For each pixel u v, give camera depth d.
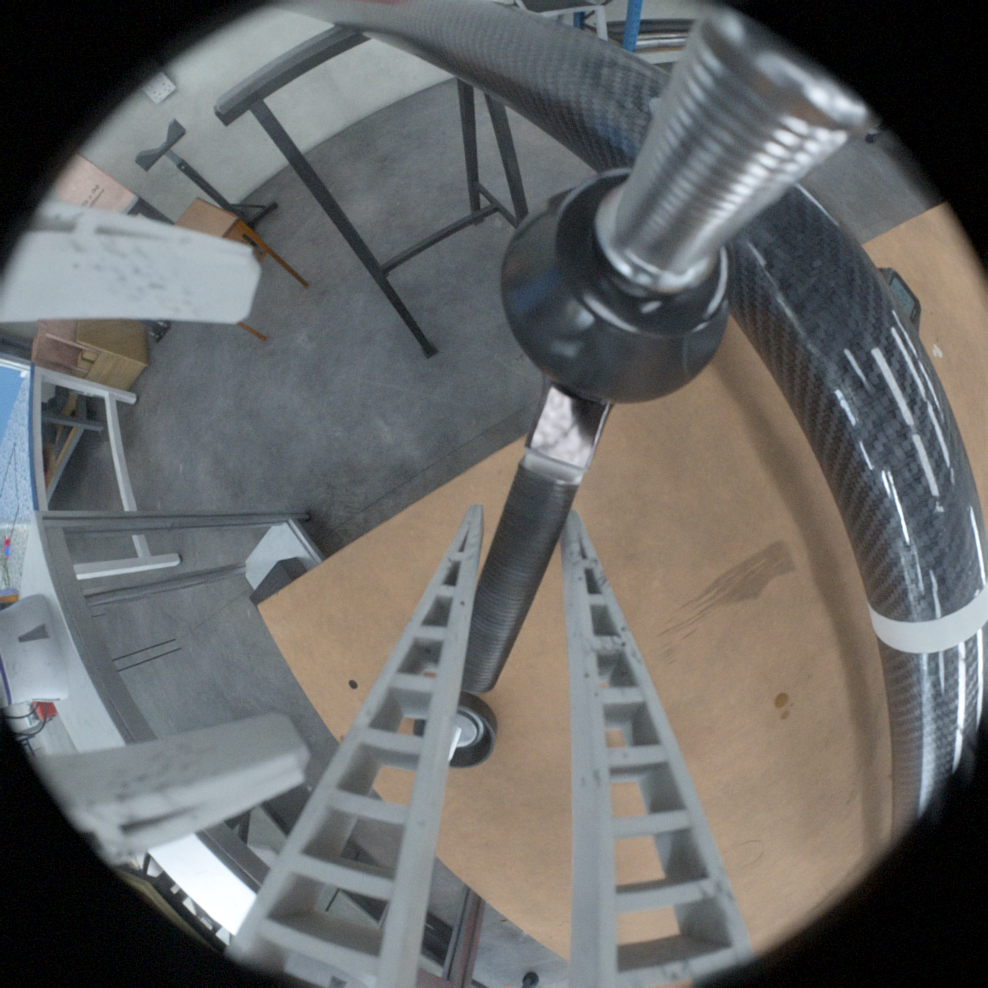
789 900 0.171
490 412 1.177
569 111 0.142
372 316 1.249
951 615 0.084
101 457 1.487
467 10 0.127
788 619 0.207
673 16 0.968
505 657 0.104
